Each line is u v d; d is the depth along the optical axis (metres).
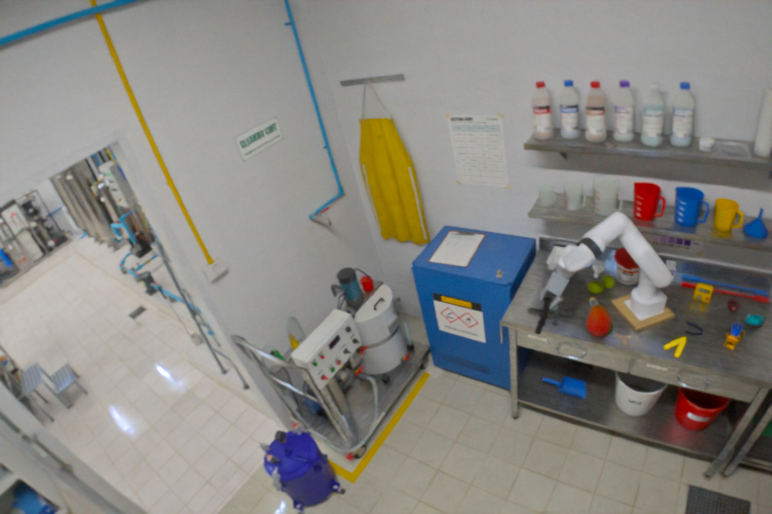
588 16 1.434
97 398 3.217
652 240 1.798
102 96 1.409
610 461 1.917
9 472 1.094
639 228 1.577
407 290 3.134
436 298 2.314
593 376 2.150
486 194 2.238
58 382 3.200
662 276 1.393
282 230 2.309
